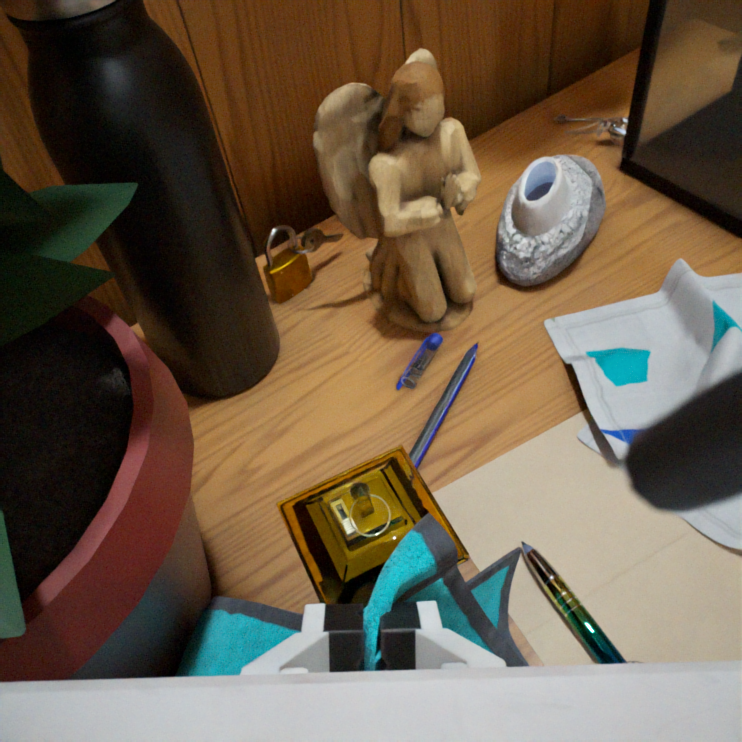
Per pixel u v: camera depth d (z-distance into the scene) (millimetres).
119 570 221
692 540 352
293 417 421
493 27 560
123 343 263
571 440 393
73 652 215
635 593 339
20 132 396
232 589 359
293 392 432
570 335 438
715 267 463
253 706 125
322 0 459
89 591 213
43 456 254
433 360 437
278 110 487
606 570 347
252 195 516
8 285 203
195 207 337
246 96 467
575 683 131
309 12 458
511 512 370
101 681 134
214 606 309
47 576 228
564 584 335
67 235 258
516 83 614
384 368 437
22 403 270
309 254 507
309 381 436
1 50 367
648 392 402
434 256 431
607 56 667
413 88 342
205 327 387
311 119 508
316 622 173
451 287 441
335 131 376
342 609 180
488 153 560
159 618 271
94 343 292
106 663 247
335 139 379
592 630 320
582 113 581
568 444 392
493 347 439
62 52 280
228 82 453
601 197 482
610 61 674
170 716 123
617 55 675
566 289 463
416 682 132
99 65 284
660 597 337
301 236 475
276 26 450
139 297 371
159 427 244
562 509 369
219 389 426
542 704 125
